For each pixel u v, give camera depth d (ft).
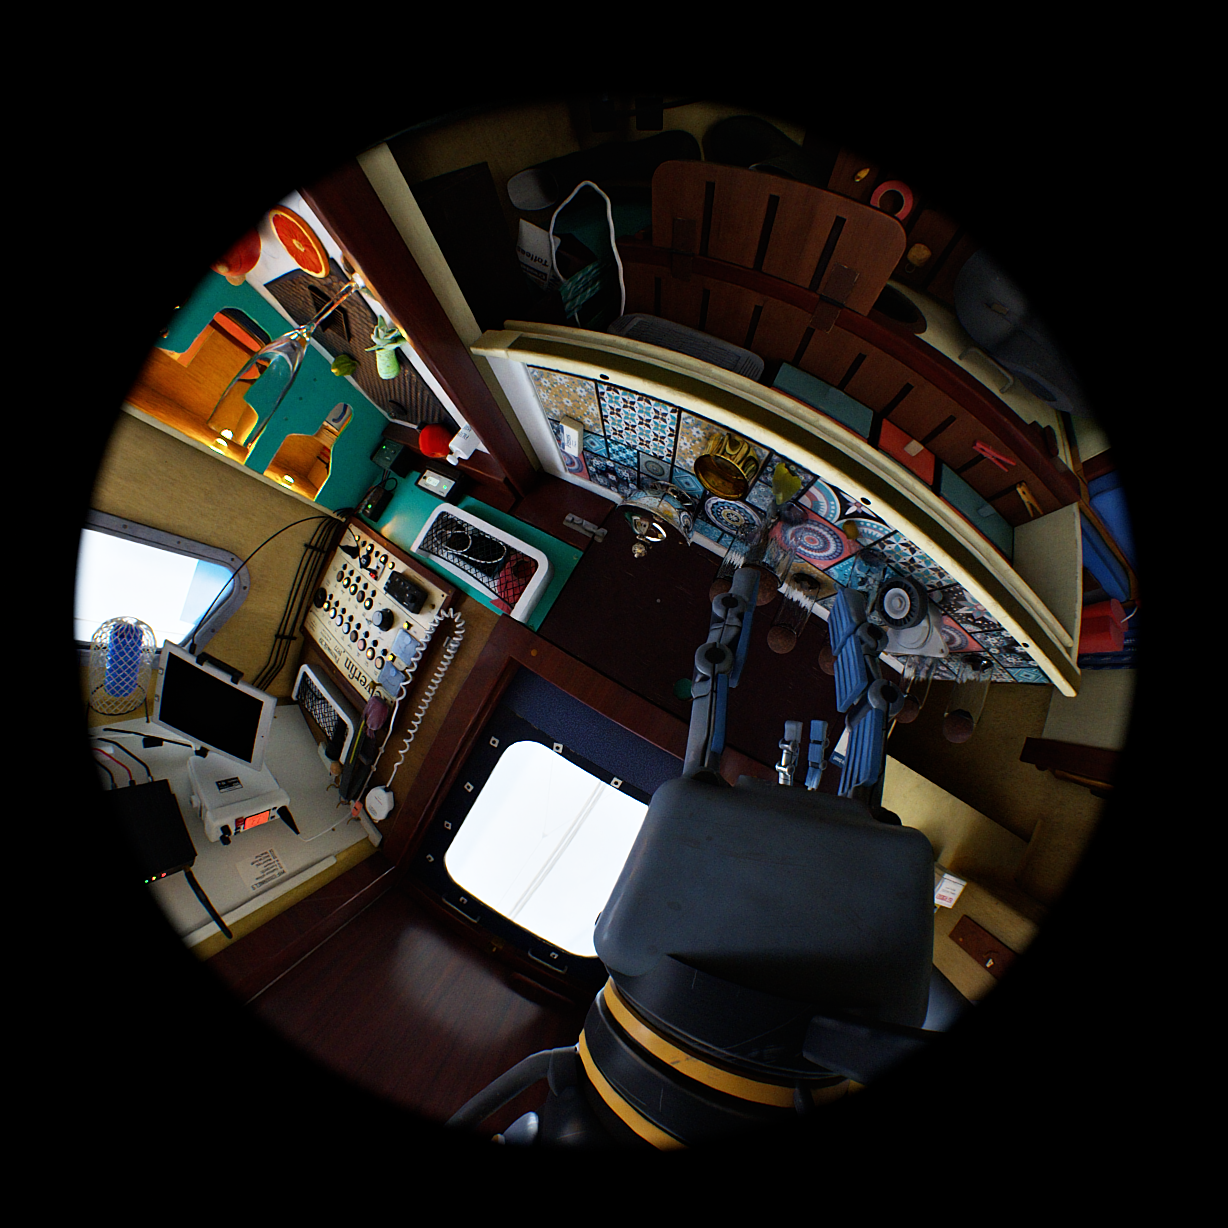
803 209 0.459
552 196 1.075
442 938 1.499
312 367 1.140
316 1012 0.569
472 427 1.210
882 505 0.643
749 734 1.562
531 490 1.886
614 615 1.725
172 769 0.744
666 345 1.202
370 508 1.961
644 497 1.240
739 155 0.718
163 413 0.644
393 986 0.963
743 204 0.534
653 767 1.752
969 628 0.767
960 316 0.554
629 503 1.261
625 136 0.822
